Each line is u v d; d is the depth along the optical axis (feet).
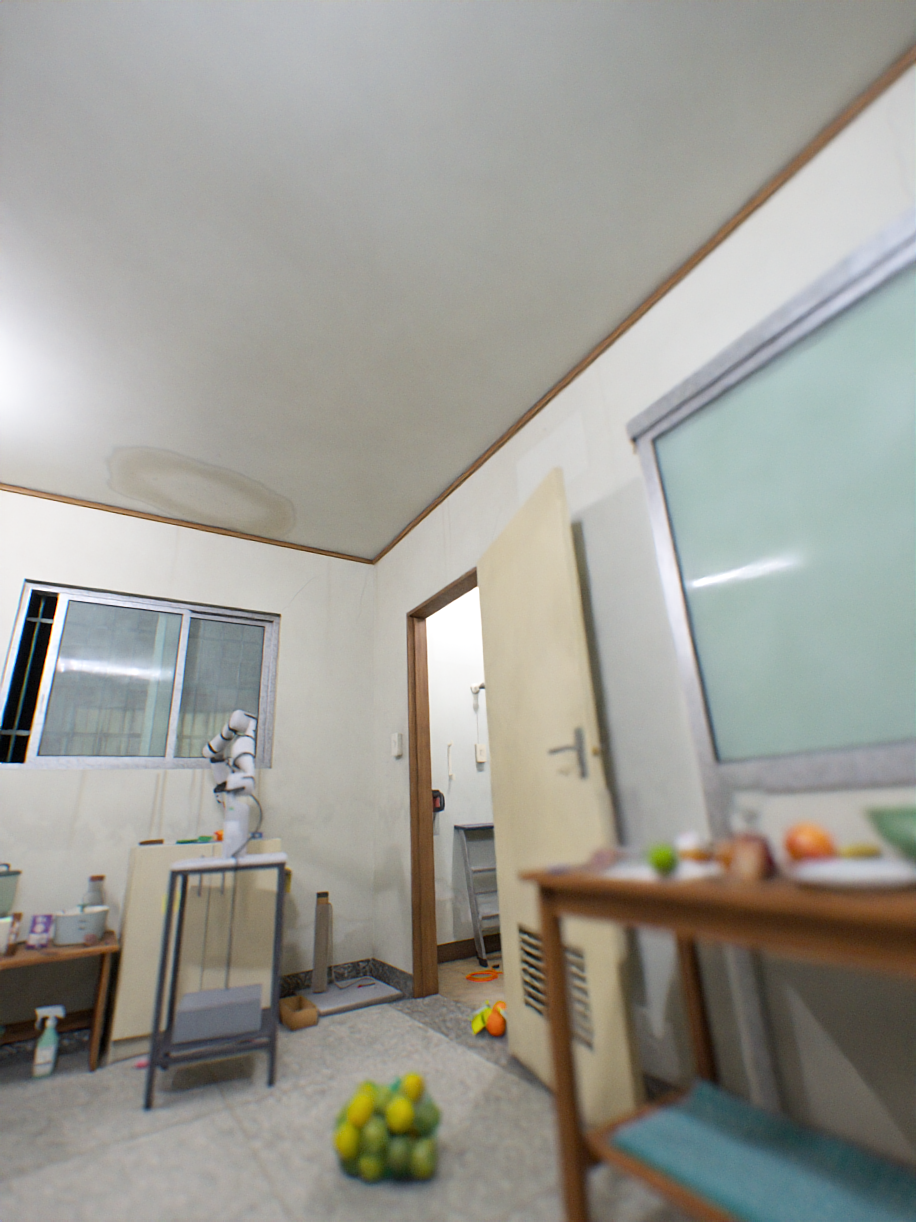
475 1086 6.024
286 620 11.603
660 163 5.330
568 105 4.851
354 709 11.799
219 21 4.229
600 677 6.616
